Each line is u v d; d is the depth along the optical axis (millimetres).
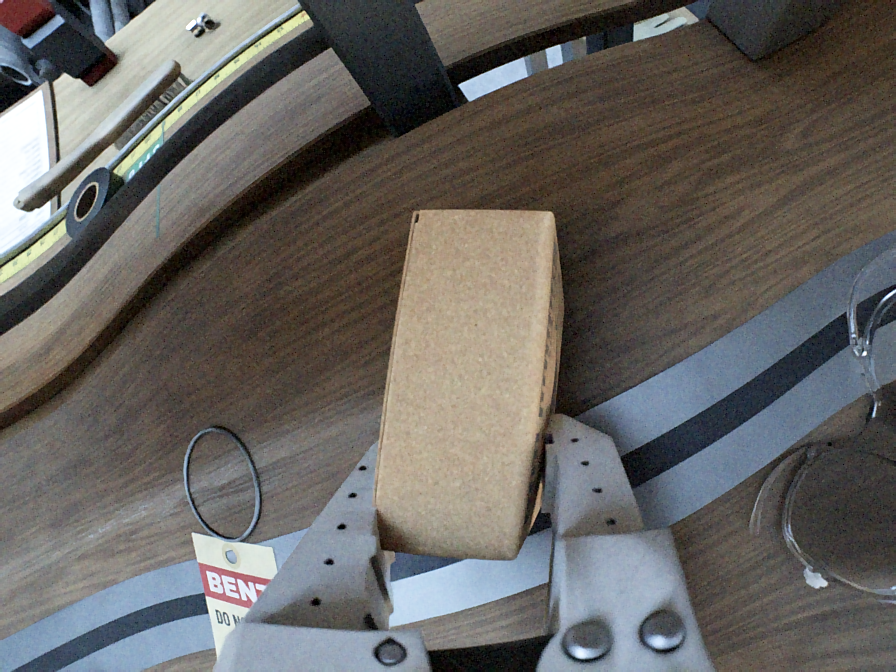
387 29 150
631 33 335
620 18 227
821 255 129
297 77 270
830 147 134
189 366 193
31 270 348
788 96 143
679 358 140
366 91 182
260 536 166
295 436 170
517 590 137
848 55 139
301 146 250
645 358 143
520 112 172
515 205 165
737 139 146
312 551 71
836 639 105
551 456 97
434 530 80
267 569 161
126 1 1322
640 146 157
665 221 149
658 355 142
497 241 88
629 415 140
